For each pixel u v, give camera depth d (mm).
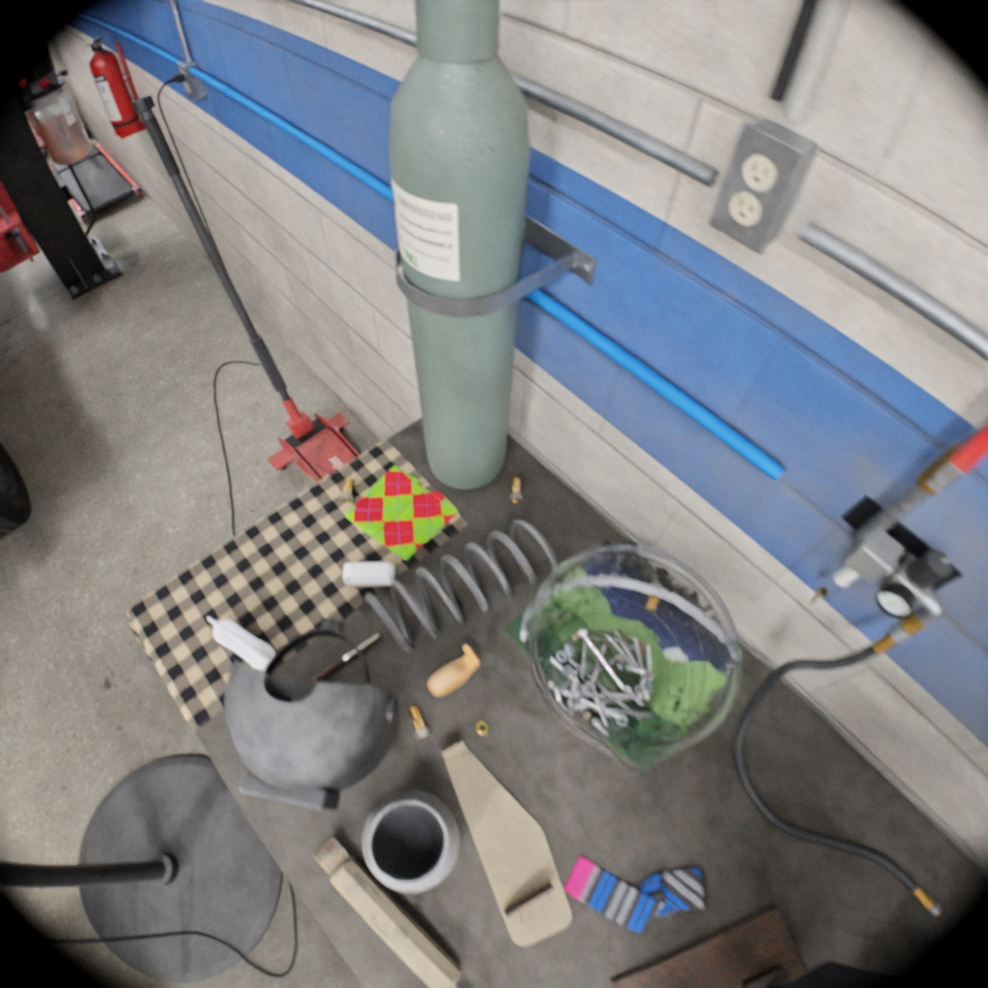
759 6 442
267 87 1247
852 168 475
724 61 501
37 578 1918
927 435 568
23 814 1496
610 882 839
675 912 818
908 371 546
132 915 1352
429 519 1167
